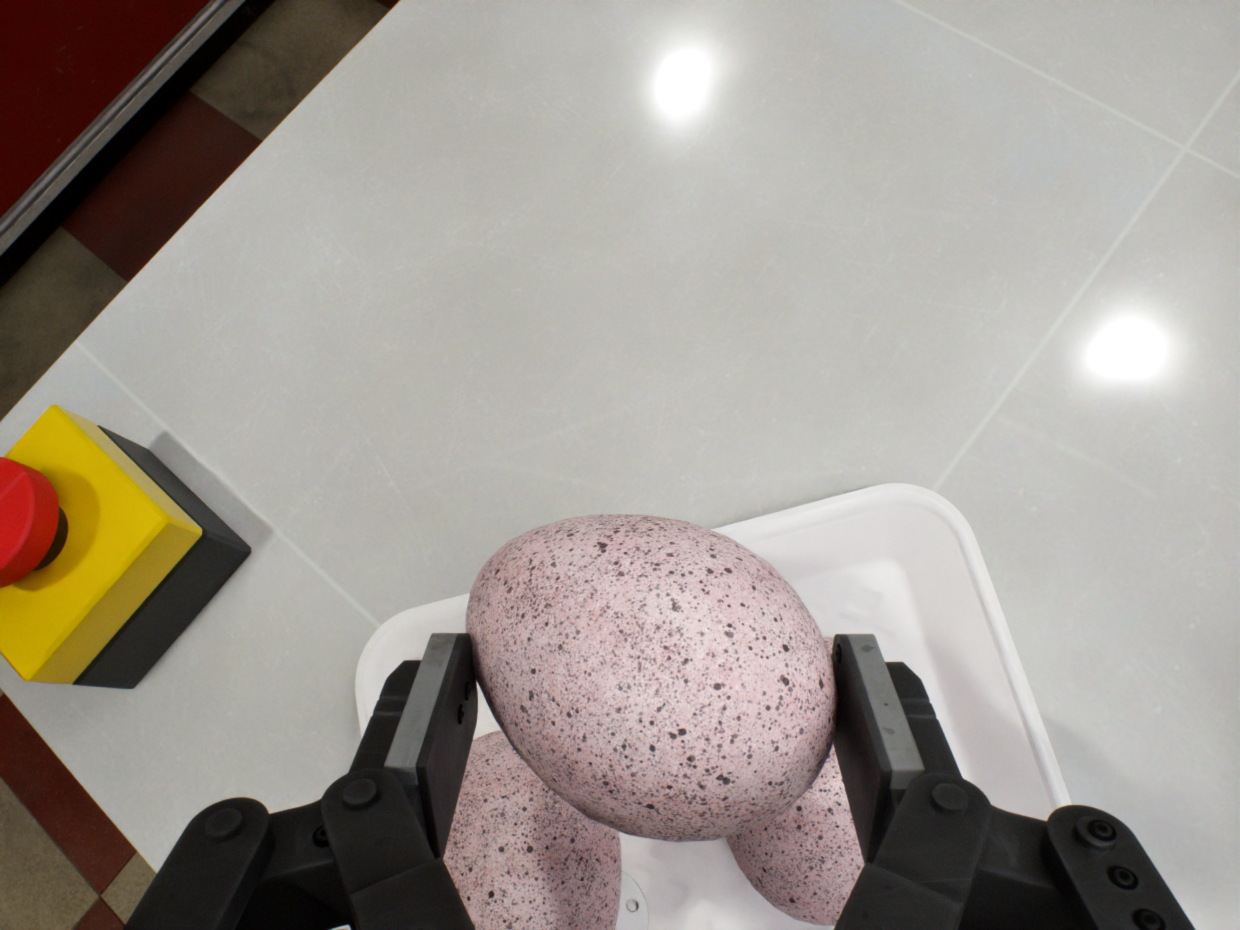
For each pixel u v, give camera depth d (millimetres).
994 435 302
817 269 329
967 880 112
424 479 327
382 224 363
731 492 310
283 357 351
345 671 311
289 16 1418
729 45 364
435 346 343
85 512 283
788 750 144
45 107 1210
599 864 237
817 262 330
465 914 104
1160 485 289
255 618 321
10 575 259
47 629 273
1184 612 277
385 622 297
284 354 352
